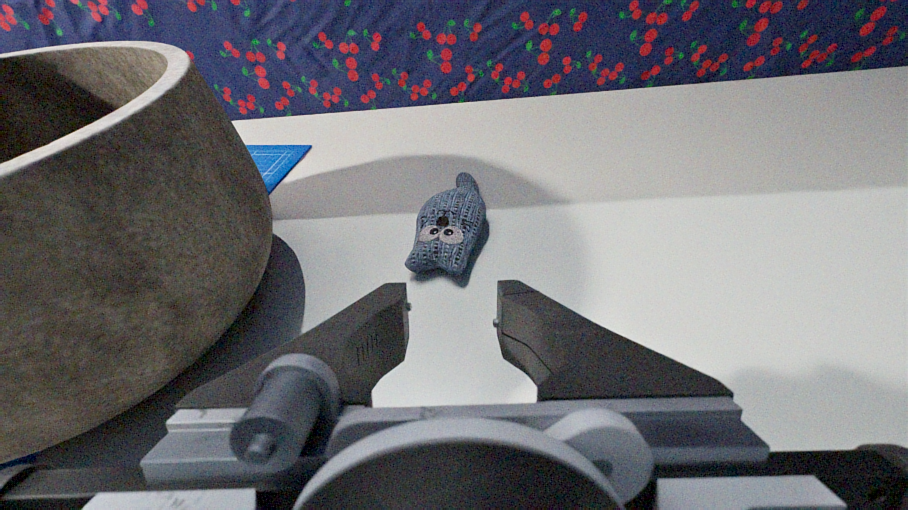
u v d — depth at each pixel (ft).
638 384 0.277
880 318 0.882
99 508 0.217
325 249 1.250
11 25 1.838
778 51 1.803
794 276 0.992
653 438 0.237
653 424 0.249
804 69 1.855
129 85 1.101
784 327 0.888
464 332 0.961
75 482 0.237
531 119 1.801
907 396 0.754
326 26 1.791
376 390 0.869
